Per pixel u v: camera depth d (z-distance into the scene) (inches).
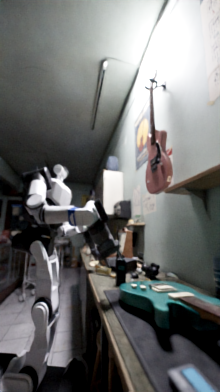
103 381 28.41
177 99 43.57
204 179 26.41
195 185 29.75
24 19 56.53
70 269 193.01
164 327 16.07
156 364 13.50
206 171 24.35
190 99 38.48
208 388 10.58
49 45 64.32
